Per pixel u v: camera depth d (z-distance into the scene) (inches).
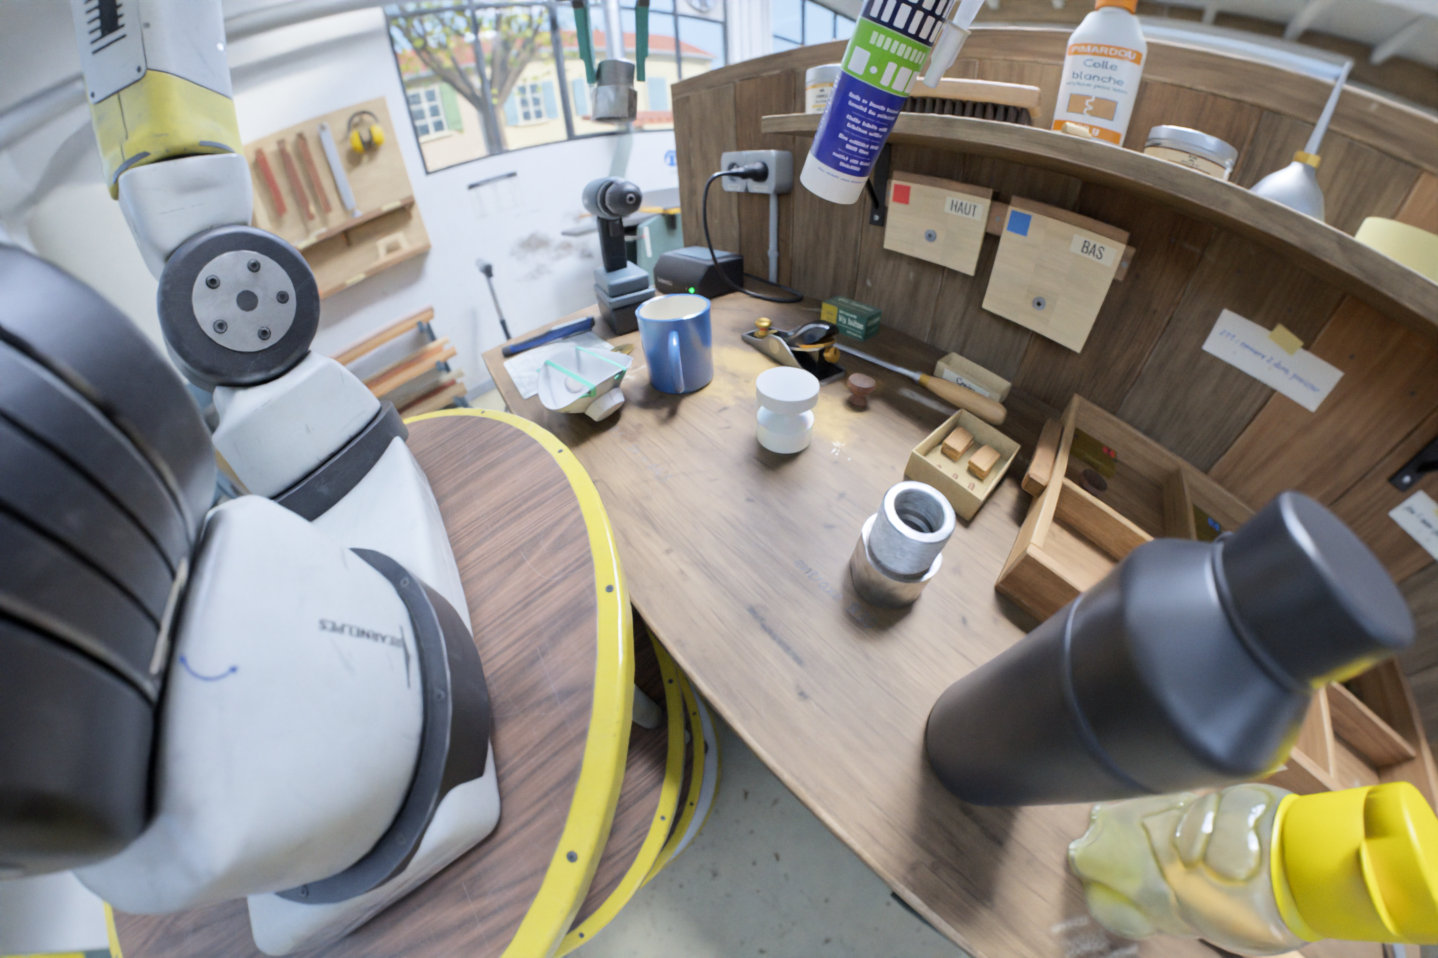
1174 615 2.15
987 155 11.51
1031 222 11.53
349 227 41.66
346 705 3.01
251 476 6.26
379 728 3.26
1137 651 2.33
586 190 17.28
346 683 3.19
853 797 6.09
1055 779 3.14
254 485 6.44
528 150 58.97
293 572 3.29
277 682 2.38
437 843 3.30
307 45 20.72
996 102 8.23
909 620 8.91
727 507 11.97
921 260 18.25
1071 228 10.30
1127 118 5.88
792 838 26.14
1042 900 3.65
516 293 77.11
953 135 9.18
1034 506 10.06
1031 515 9.78
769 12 64.00
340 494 8.11
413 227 52.11
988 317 16.89
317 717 2.58
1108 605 2.99
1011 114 8.21
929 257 16.49
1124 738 2.25
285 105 24.13
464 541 9.39
